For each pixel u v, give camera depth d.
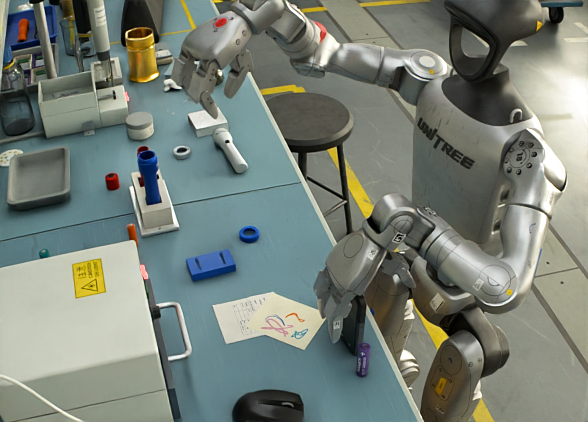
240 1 1.008
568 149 2.993
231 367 1.181
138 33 1.760
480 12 0.929
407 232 1.026
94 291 1.046
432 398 1.401
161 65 1.854
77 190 1.491
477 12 0.931
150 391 1.027
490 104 1.056
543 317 2.334
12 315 1.013
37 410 0.986
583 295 2.402
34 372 0.945
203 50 0.979
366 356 1.133
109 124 1.650
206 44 0.982
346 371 1.179
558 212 2.700
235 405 1.105
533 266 0.994
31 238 1.389
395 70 1.173
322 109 2.234
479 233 1.164
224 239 1.387
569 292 2.411
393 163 2.880
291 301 1.279
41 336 0.987
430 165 1.153
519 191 1.004
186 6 2.116
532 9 0.947
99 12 1.485
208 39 0.985
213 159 1.561
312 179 2.527
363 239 1.041
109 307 1.025
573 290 2.417
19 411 0.977
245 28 0.991
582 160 2.942
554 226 2.643
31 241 1.383
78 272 1.072
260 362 1.189
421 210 1.041
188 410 1.124
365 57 1.164
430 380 1.395
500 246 1.245
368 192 2.751
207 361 1.189
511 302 0.986
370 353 1.204
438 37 3.670
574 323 2.316
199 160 1.558
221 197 1.472
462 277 0.999
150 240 1.384
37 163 1.550
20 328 0.997
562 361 2.211
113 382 0.991
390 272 1.086
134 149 1.589
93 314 1.016
